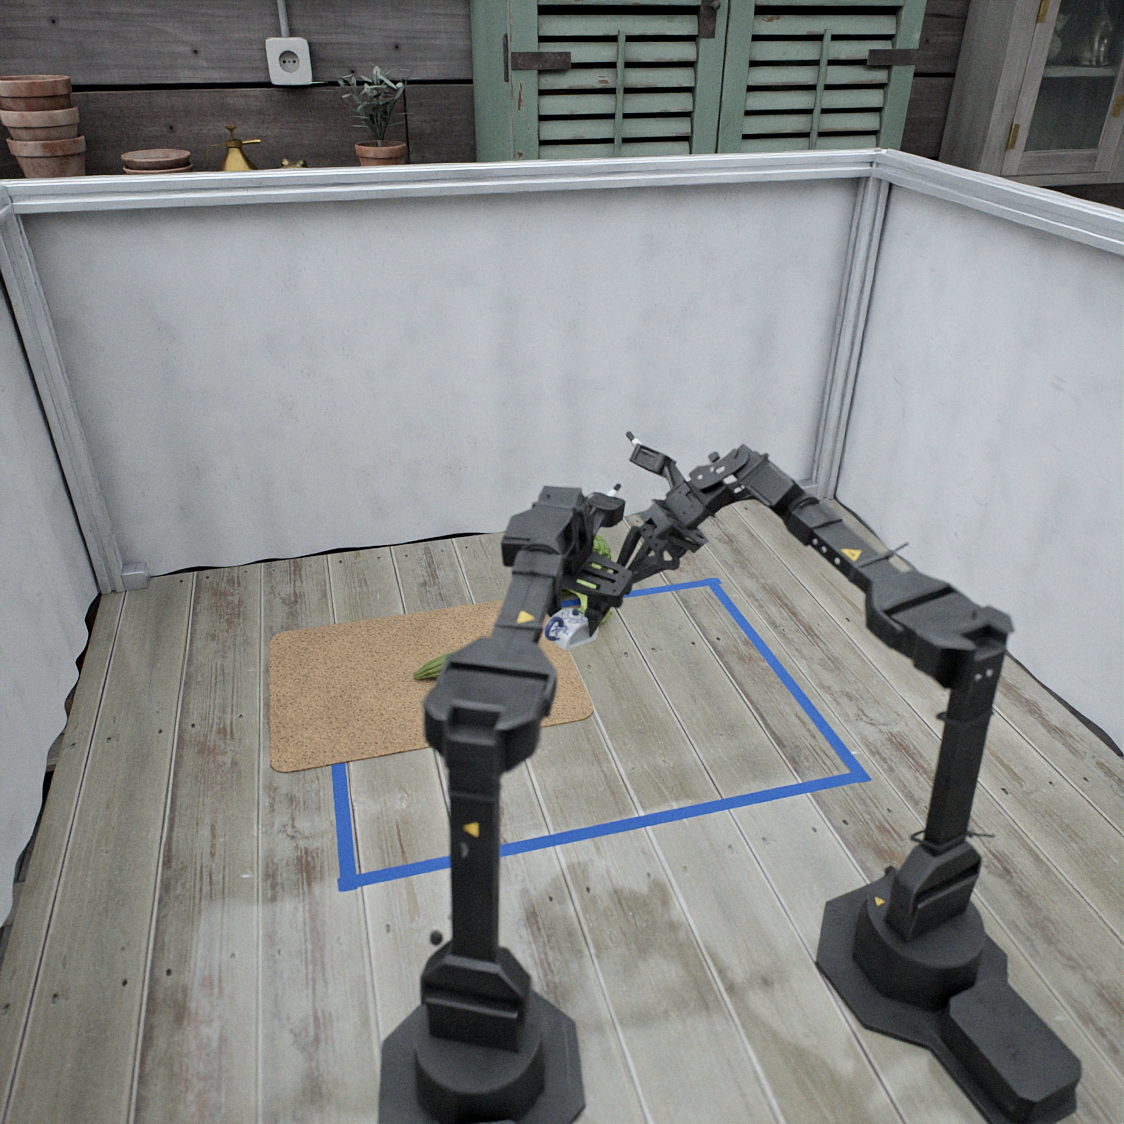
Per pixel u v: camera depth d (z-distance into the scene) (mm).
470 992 873
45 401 1492
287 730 1381
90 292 1471
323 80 1940
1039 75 2152
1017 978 1045
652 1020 1000
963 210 1520
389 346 1645
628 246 1663
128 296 1496
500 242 1601
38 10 1759
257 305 1549
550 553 951
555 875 1162
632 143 1792
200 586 1715
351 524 1811
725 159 1583
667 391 1841
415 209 1541
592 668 1516
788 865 1178
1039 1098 879
